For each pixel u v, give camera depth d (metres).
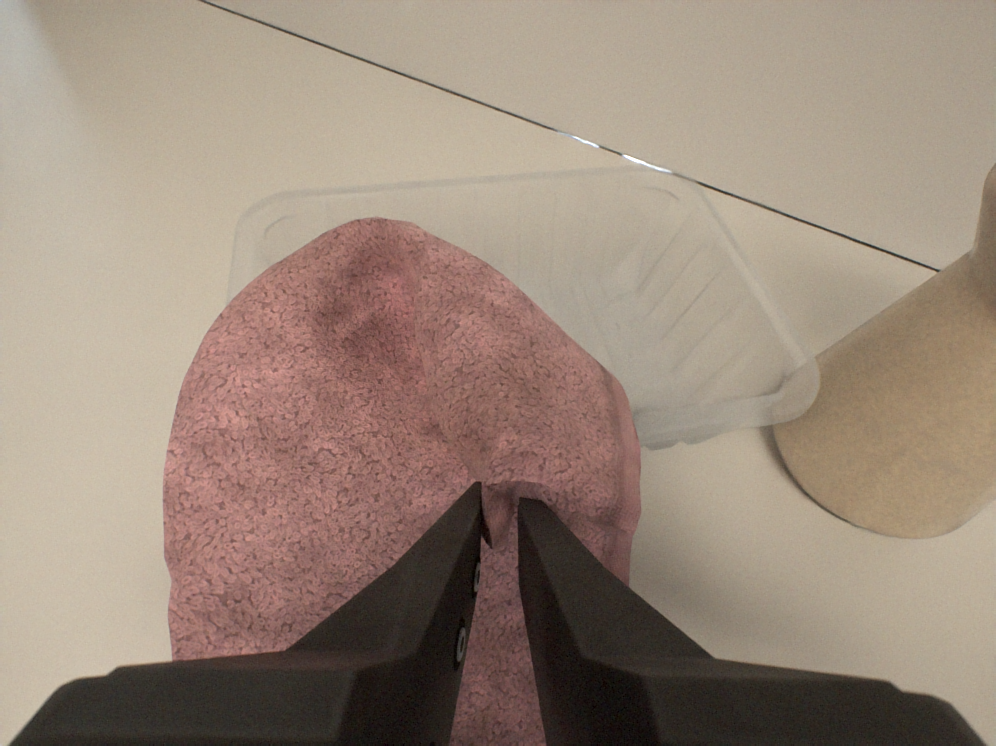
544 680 0.090
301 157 0.311
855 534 0.196
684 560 0.187
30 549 0.178
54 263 0.254
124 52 0.371
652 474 0.206
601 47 0.291
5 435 0.202
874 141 0.256
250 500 0.119
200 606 0.113
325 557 0.124
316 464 0.126
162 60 0.367
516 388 0.125
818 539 0.194
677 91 0.287
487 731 0.145
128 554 0.179
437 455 0.140
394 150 0.320
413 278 0.155
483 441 0.117
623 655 0.066
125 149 0.307
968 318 0.140
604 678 0.058
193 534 0.115
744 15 0.249
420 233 0.142
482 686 0.146
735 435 0.217
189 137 0.317
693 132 0.297
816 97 0.256
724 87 0.274
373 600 0.077
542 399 0.125
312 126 0.330
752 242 0.287
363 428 0.136
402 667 0.061
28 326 0.231
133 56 0.369
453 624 0.089
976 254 0.137
